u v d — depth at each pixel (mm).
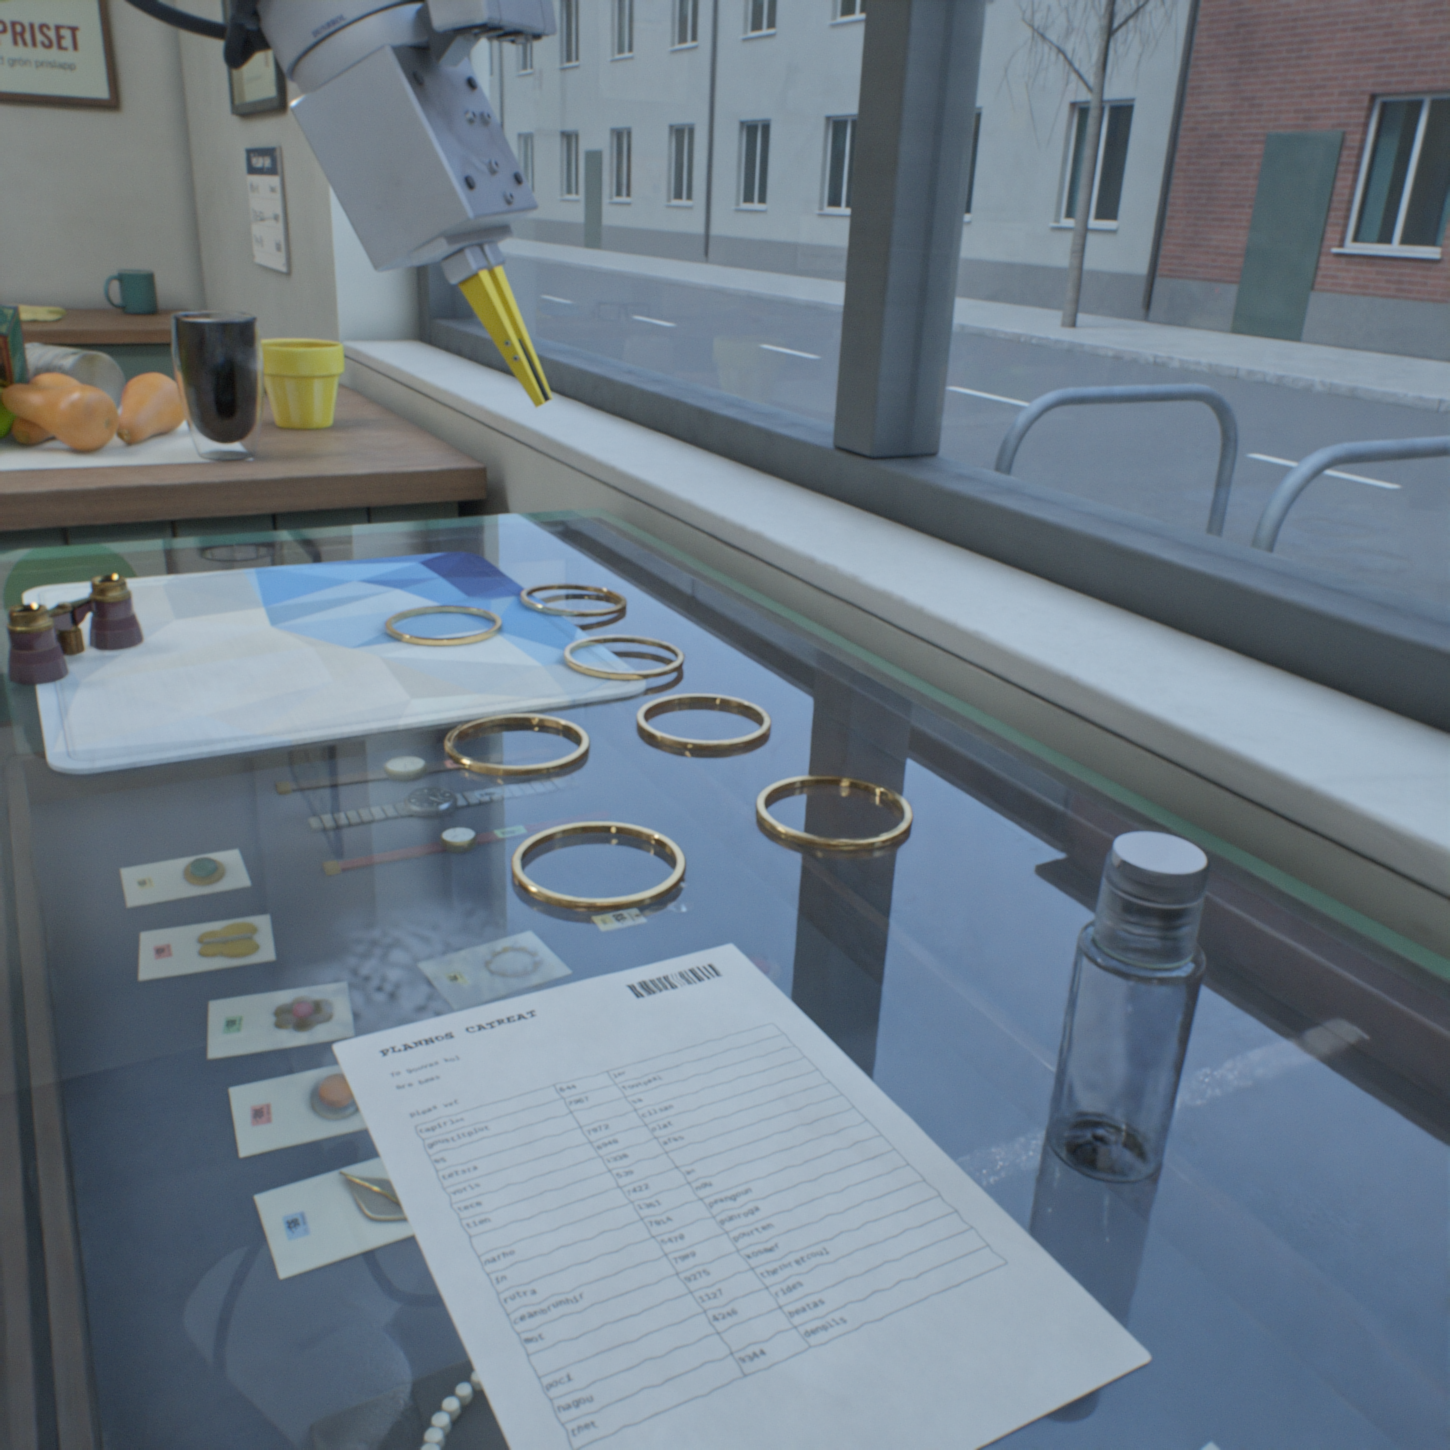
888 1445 292
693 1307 326
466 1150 375
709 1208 358
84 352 1539
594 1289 330
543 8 590
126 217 3027
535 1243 343
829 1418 298
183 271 3122
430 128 554
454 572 932
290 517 1383
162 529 1327
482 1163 371
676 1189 365
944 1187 370
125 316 2922
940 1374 311
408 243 574
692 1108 398
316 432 1559
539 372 635
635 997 451
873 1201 364
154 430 1454
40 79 2852
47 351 1556
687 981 462
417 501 1396
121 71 2924
